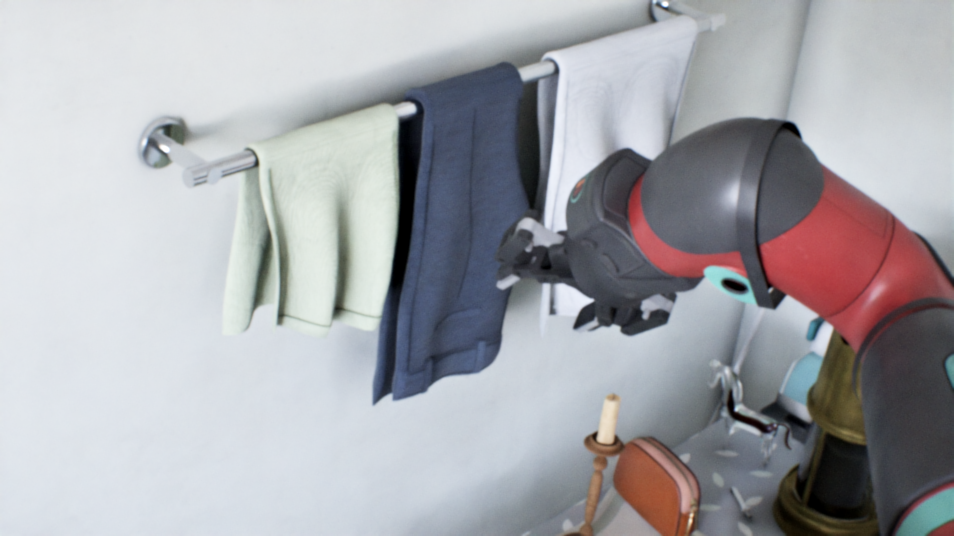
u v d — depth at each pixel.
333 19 1.412
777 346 2.201
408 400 1.734
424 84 1.538
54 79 1.216
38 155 1.235
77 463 1.407
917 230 1.994
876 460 0.921
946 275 1.052
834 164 2.054
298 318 1.403
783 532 1.758
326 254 1.380
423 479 1.819
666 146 1.742
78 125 1.253
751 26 1.927
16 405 1.325
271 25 1.361
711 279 1.092
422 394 1.748
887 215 1.067
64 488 1.407
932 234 1.980
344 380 1.639
